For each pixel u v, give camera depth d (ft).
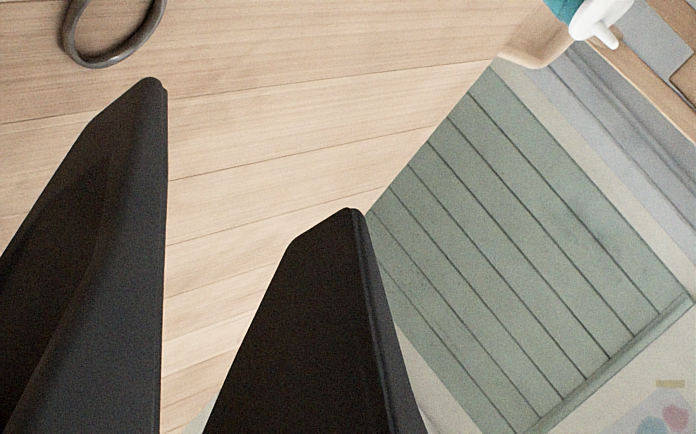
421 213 9.080
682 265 7.783
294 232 1.654
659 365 8.037
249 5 1.034
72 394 0.291
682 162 8.167
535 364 8.691
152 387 0.319
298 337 0.467
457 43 1.466
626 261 8.028
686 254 7.695
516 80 8.336
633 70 4.096
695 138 4.041
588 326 8.323
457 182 8.809
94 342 0.308
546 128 8.258
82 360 0.300
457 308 9.037
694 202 7.977
